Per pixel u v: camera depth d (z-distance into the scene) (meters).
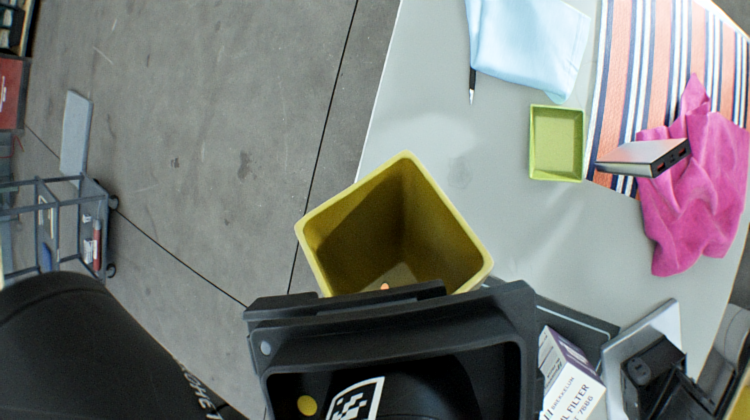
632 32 0.356
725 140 0.307
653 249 0.375
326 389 0.109
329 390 0.099
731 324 0.857
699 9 0.308
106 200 1.742
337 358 0.091
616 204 0.390
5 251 2.768
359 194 0.206
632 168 0.289
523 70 0.400
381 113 0.472
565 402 0.336
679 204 0.327
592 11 0.374
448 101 0.446
